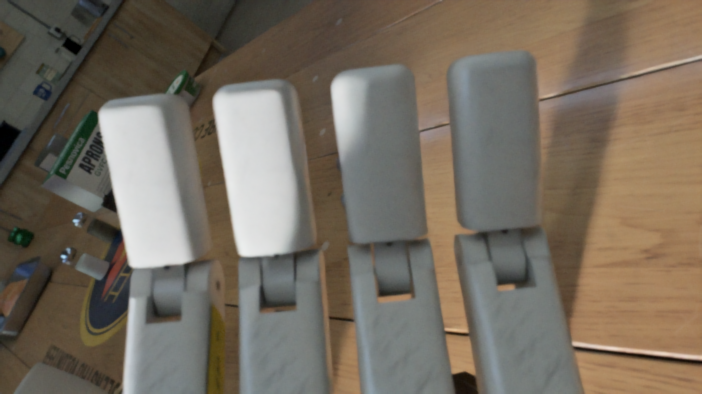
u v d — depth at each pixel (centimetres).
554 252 30.2
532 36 41.3
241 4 478.4
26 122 370.6
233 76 98.6
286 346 8.1
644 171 28.6
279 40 89.1
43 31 384.7
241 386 8.0
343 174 8.4
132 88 368.0
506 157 8.0
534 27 41.7
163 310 8.9
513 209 8.2
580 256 28.9
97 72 352.6
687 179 26.6
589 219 29.6
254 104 8.0
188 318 8.4
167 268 8.9
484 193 8.1
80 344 84.5
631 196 28.4
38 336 107.3
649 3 34.3
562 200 31.6
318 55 72.5
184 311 8.5
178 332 8.3
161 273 8.9
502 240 8.5
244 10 456.7
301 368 7.9
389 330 8.0
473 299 8.3
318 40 75.5
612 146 30.9
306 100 67.6
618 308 25.9
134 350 8.3
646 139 29.5
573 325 27.2
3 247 304.1
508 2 46.1
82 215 97.8
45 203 322.1
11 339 125.1
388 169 8.1
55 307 109.0
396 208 8.2
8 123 341.1
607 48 35.0
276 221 8.3
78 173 117.4
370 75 7.9
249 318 8.3
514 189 8.1
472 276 8.3
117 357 70.2
